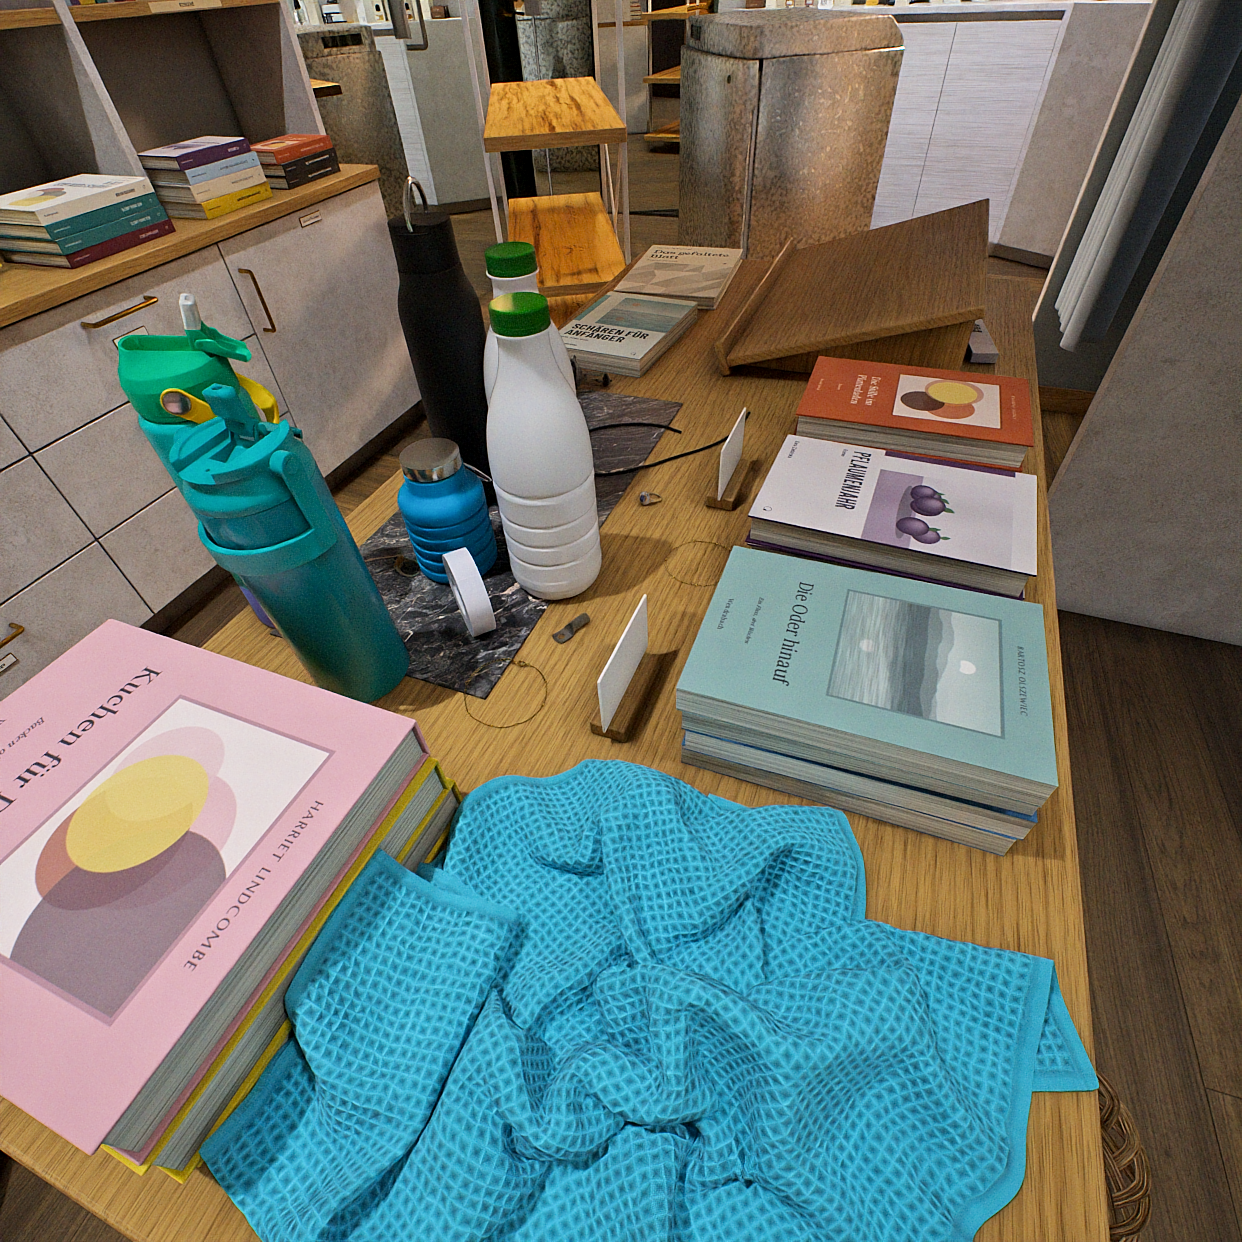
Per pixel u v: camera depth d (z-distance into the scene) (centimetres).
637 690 49.9
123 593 151.7
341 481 215.2
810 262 107.3
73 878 32.0
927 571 50.4
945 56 294.1
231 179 157.6
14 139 148.3
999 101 296.3
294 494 38.0
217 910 30.6
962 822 40.4
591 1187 30.4
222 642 57.4
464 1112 29.7
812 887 39.1
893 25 239.7
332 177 181.1
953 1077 32.4
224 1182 30.0
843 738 38.2
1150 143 150.1
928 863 41.1
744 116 246.8
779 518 52.6
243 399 46.8
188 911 30.6
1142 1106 92.6
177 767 36.3
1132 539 143.0
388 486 73.6
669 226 399.0
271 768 36.0
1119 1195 81.1
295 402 183.9
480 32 220.1
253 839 33.0
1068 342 180.2
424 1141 30.0
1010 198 316.8
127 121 167.8
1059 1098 32.5
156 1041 26.9
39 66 137.5
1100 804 124.7
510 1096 29.6
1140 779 128.0
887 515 52.3
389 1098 31.0
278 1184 30.5
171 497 157.0
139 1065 26.4
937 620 43.5
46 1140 33.1
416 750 39.2
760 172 260.3
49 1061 26.6
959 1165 30.3
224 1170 30.0
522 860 41.9
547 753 48.0
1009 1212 29.7
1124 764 130.4
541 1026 34.8
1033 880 40.1
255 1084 32.2
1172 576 145.2
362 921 35.4
